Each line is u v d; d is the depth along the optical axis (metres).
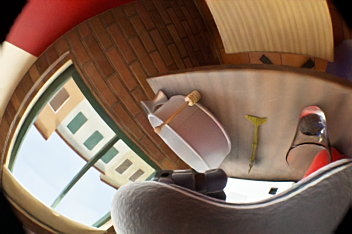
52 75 0.265
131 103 0.551
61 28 0.186
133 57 0.494
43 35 0.119
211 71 0.157
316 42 0.096
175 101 0.260
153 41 0.530
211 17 0.625
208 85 0.182
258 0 0.146
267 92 0.109
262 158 0.189
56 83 0.318
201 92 0.208
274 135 0.135
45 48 0.185
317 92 0.053
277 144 0.138
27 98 0.181
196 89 0.213
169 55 0.609
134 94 0.549
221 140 0.222
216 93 0.181
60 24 0.162
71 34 0.261
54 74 0.272
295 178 0.130
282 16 0.133
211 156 0.211
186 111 0.228
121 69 0.476
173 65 0.644
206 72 0.165
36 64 0.180
